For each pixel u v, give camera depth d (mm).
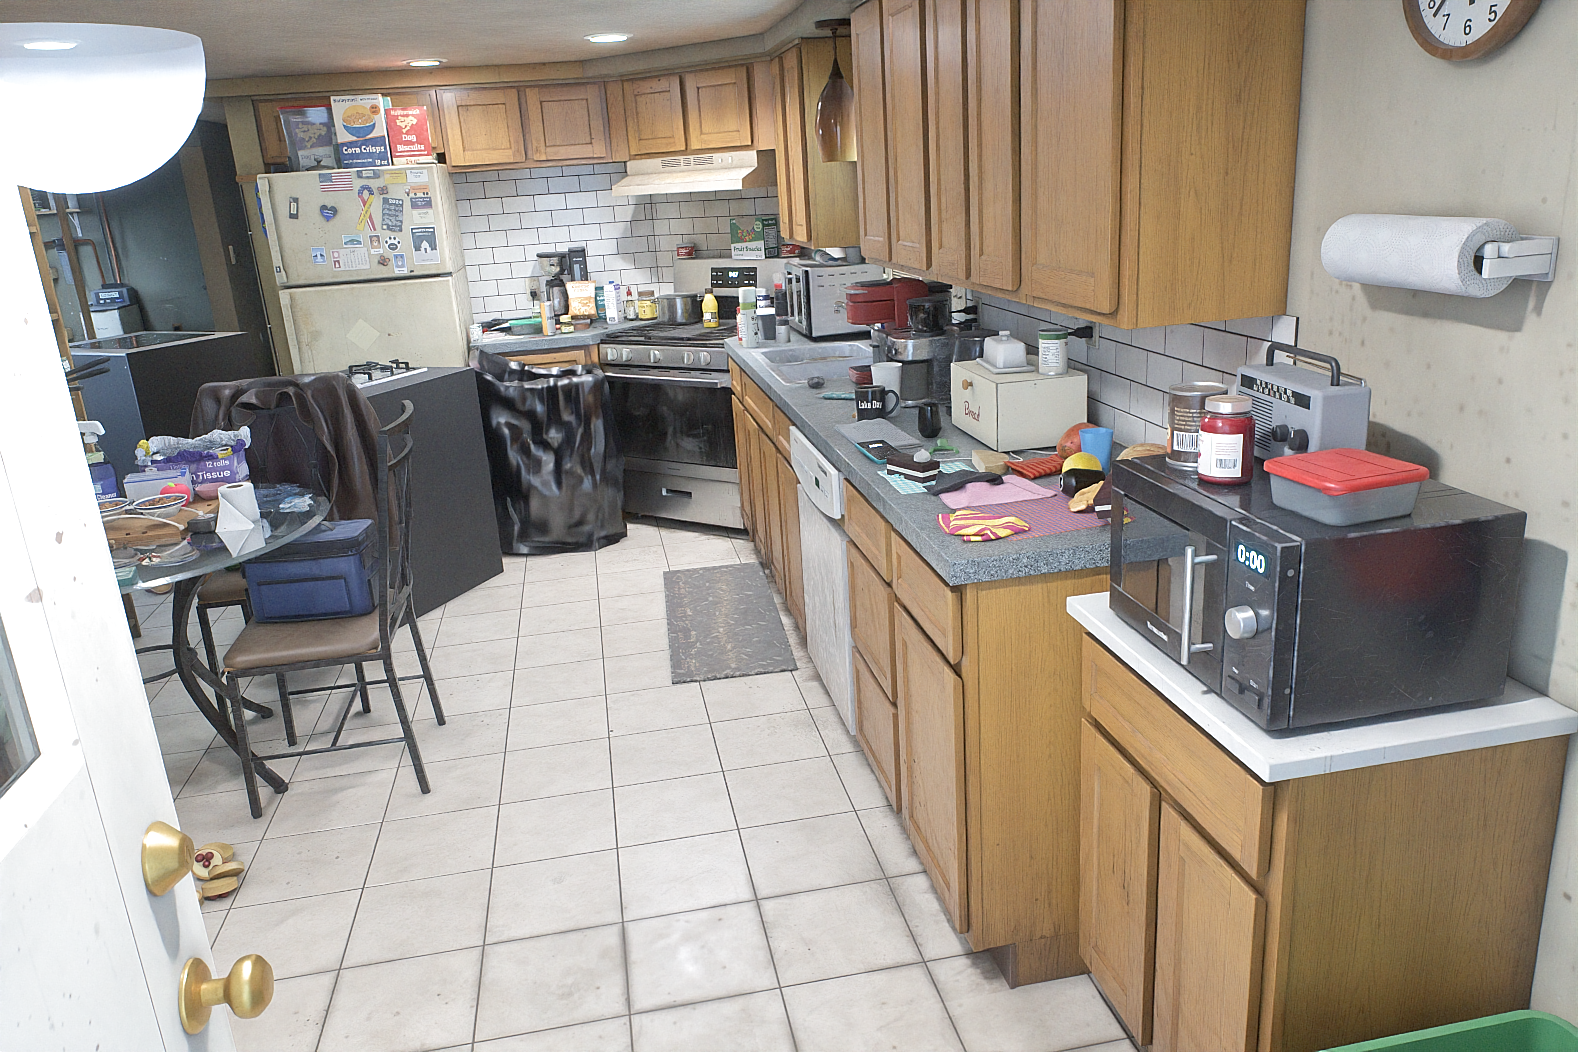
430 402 4523
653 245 5880
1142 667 1746
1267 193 1961
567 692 3785
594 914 2626
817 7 3688
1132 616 1824
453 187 5502
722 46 4798
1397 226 1584
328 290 4895
